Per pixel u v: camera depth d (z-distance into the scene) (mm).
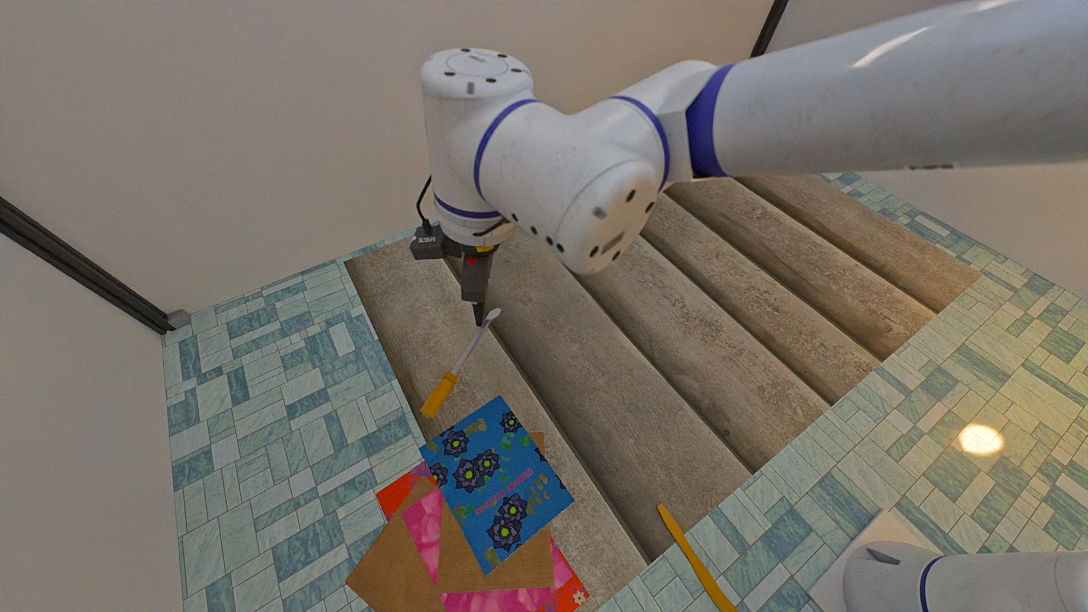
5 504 414
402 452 689
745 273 948
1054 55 163
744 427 723
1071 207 871
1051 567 380
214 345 811
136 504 566
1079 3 159
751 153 276
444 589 570
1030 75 169
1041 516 643
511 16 775
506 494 646
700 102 290
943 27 192
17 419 467
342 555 597
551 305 882
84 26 496
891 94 206
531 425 719
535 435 707
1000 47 175
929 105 196
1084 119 165
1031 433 725
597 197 254
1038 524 636
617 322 858
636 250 989
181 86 585
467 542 605
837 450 701
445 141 332
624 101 309
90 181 606
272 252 857
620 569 591
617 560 597
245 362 789
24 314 543
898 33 206
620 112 299
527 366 791
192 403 736
